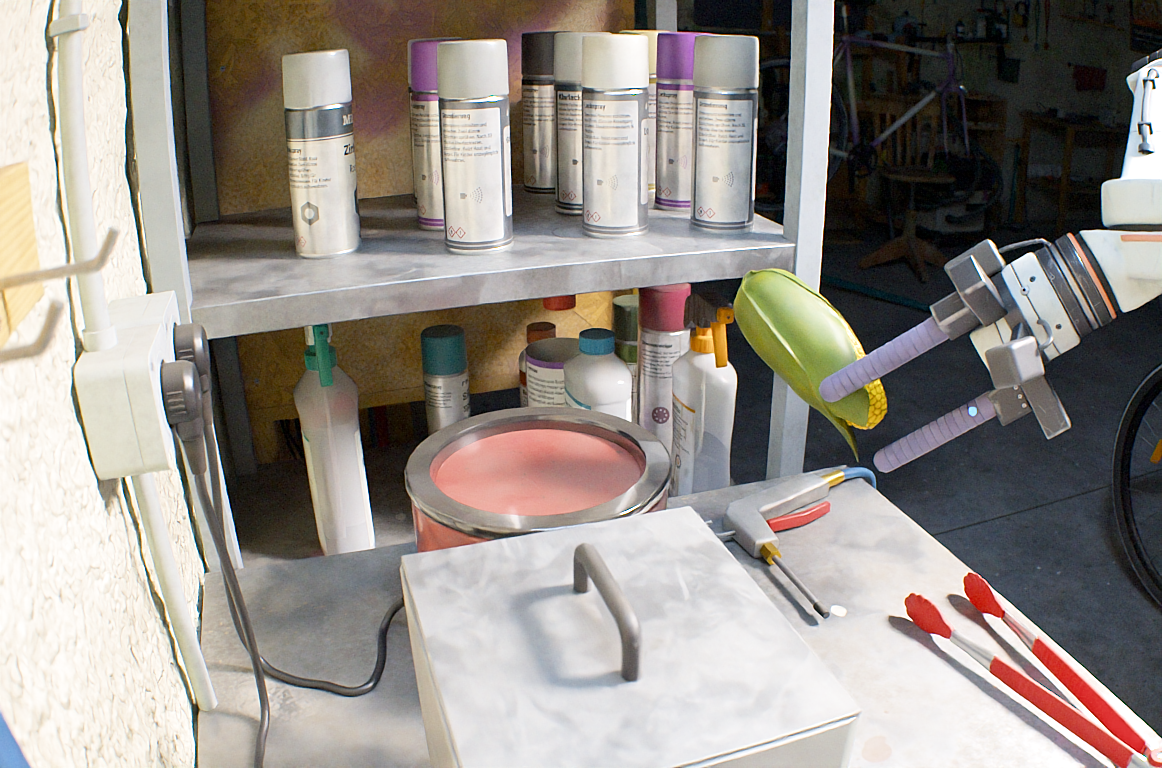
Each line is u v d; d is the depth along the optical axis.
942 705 0.622
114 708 0.415
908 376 3.519
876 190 5.802
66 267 0.282
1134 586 2.172
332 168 0.804
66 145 0.413
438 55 0.773
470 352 1.253
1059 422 0.553
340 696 0.638
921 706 0.623
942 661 0.668
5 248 0.282
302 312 0.741
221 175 1.050
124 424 0.456
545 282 0.803
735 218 0.895
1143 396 2.037
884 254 4.890
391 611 0.710
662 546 0.488
